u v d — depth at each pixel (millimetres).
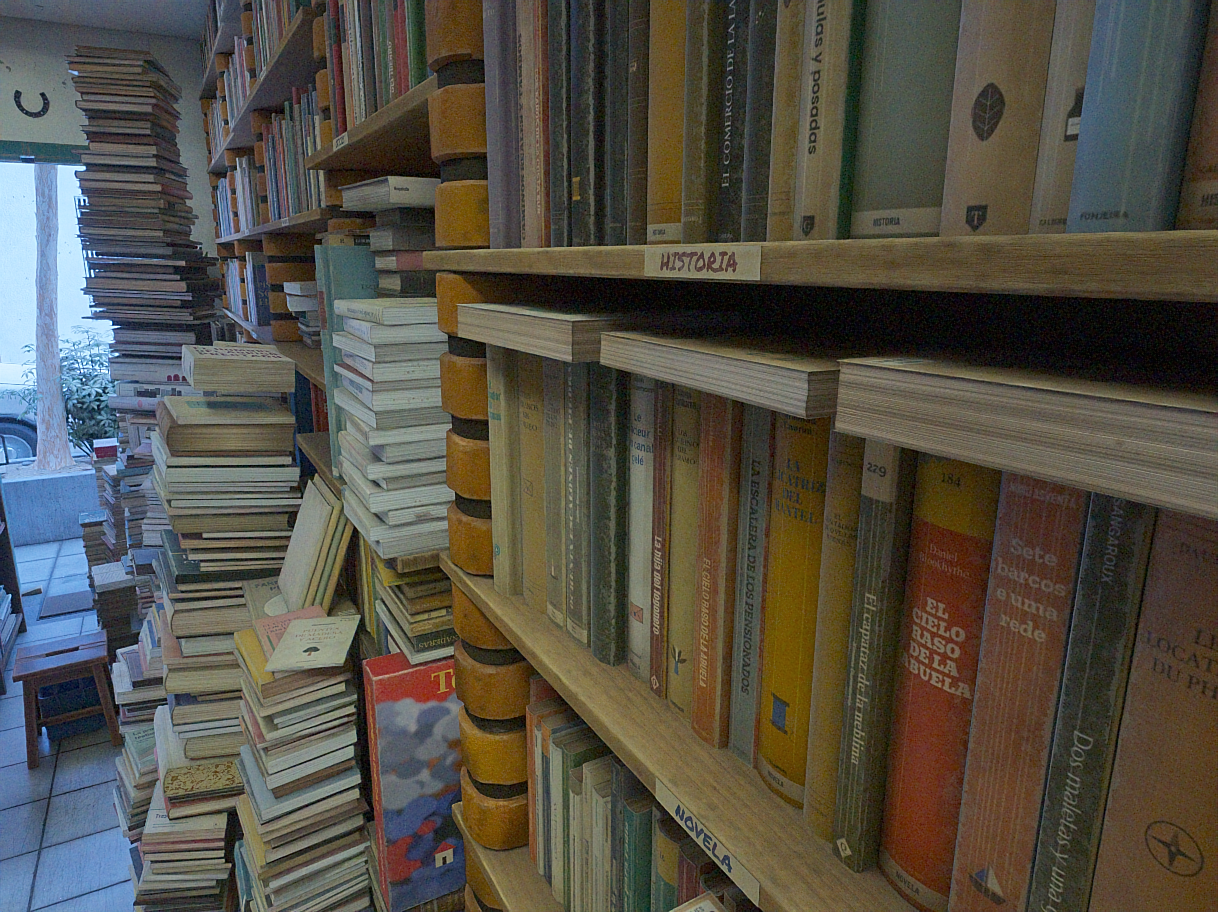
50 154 3634
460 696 896
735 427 490
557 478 684
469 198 741
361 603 1458
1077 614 310
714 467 503
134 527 2929
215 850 1617
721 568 511
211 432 1513
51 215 5108
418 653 977
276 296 2335
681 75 532
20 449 6374
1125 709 299
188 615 1569
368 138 1054
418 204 975
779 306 859
